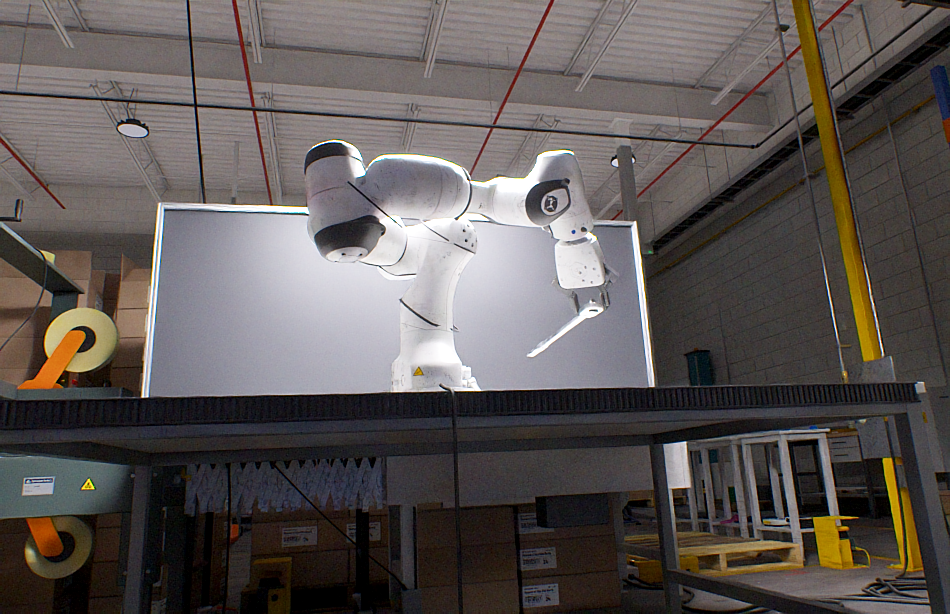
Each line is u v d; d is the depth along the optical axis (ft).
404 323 4.609
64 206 35.444
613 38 23.571
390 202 3.706
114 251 35.439
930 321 21.996
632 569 11.718
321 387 8.061
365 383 8.191
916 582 10.256
